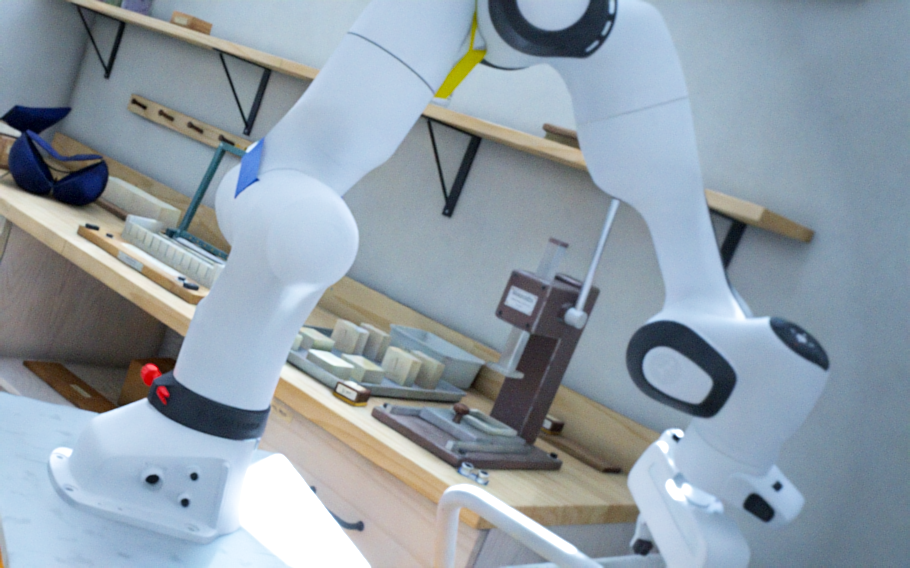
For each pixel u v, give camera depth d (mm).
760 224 1674
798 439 1727
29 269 2549
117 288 2068
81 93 3360
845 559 1660
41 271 2573
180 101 2990
